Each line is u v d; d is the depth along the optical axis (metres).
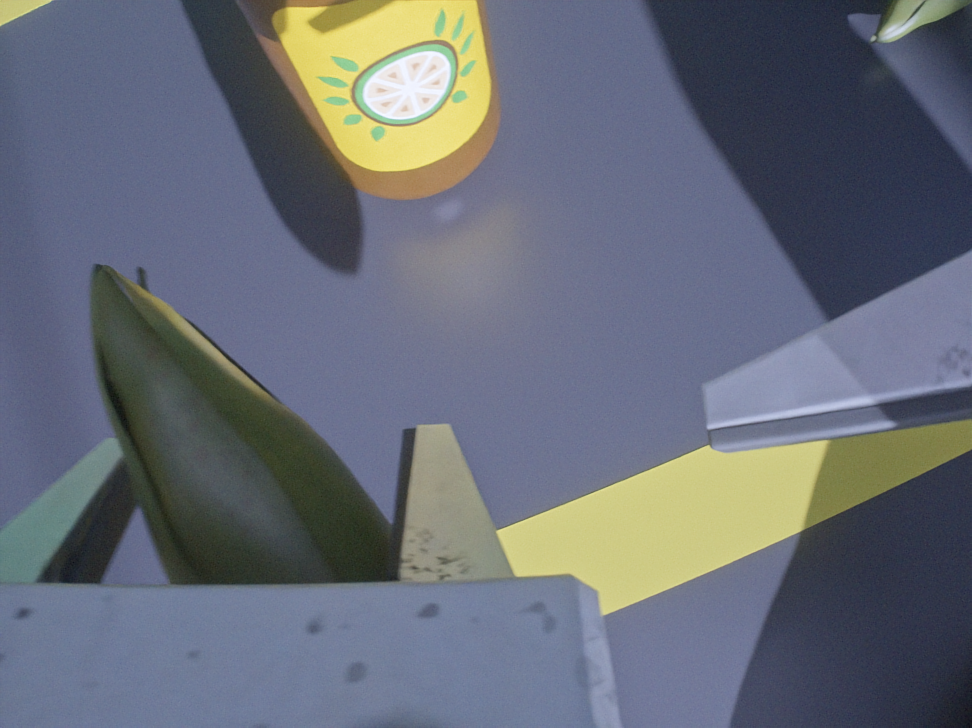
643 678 0.214
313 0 0.166
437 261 0.262
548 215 0.262
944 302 0.056
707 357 0.241
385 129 0.219
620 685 0.214
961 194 0.246
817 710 0.204
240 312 0.265
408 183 0.250
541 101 0.277
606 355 0.245
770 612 0.215
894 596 0.211
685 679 0.212
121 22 0.318
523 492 0.235
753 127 0.264
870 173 0.253
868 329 0.060
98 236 0.284
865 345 0.060
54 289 0.279
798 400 0.063
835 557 0.217
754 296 0.245
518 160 0.270
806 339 0.063
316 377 0.254
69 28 0.322
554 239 0.259
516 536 0.231
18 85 0.316
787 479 0.226
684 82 0.273
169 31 0.312
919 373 0.056
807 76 0.268
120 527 0.089
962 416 0.057
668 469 0.231
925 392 0.056
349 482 0.089
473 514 0.080
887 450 0.224
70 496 0.086
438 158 0.241
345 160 0.243
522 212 0.264
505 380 0.246
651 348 0.244
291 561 0.080
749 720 0.206
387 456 0.243
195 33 0.310
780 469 0.227
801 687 0.207
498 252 0.260
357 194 0.274
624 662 0.216
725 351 0.240
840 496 0.222
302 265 0.268
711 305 0.246
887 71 0.265
